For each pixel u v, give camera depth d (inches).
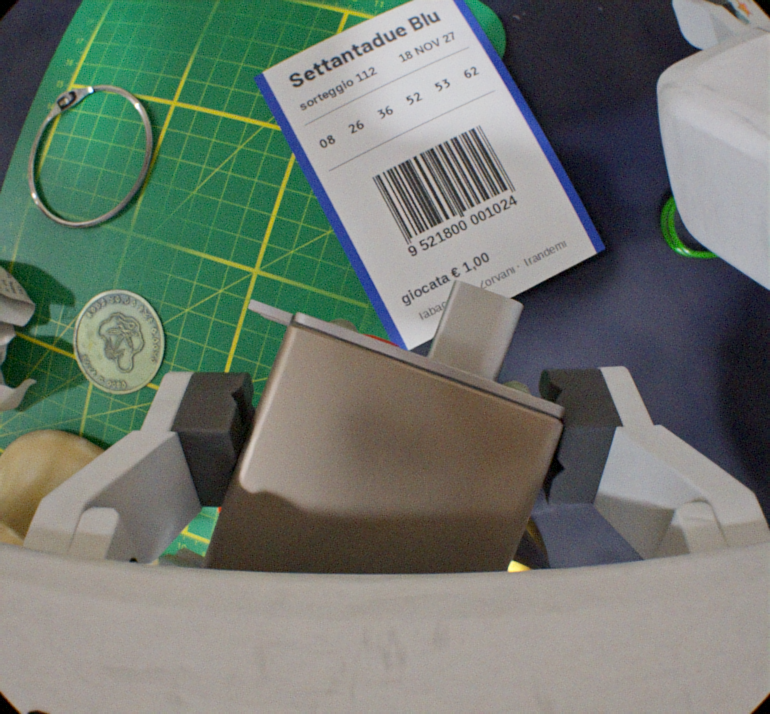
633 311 8.34
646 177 8.16
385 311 8.28
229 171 8.23
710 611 2.10
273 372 3.77
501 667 2.03
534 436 3.50
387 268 8.25
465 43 7.92
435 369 3.64
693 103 3.52
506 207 8.13
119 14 8.02
